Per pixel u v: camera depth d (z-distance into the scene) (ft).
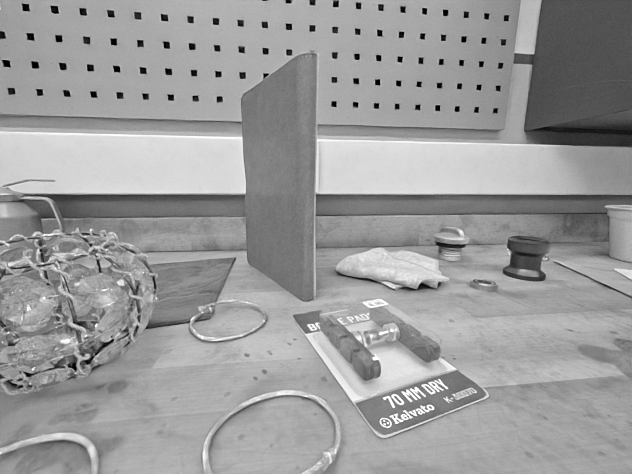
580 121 1.599
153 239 1.602
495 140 1.816
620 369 0.629
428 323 0.827
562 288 1.106
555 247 1.800
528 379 0.595
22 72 1.398
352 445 0.444
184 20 1.441
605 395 0.552
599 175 1.756
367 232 1.750
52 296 0.475
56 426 0.475
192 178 1.469
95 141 1.383
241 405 0.508
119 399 0.534
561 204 1.960
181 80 1.489
